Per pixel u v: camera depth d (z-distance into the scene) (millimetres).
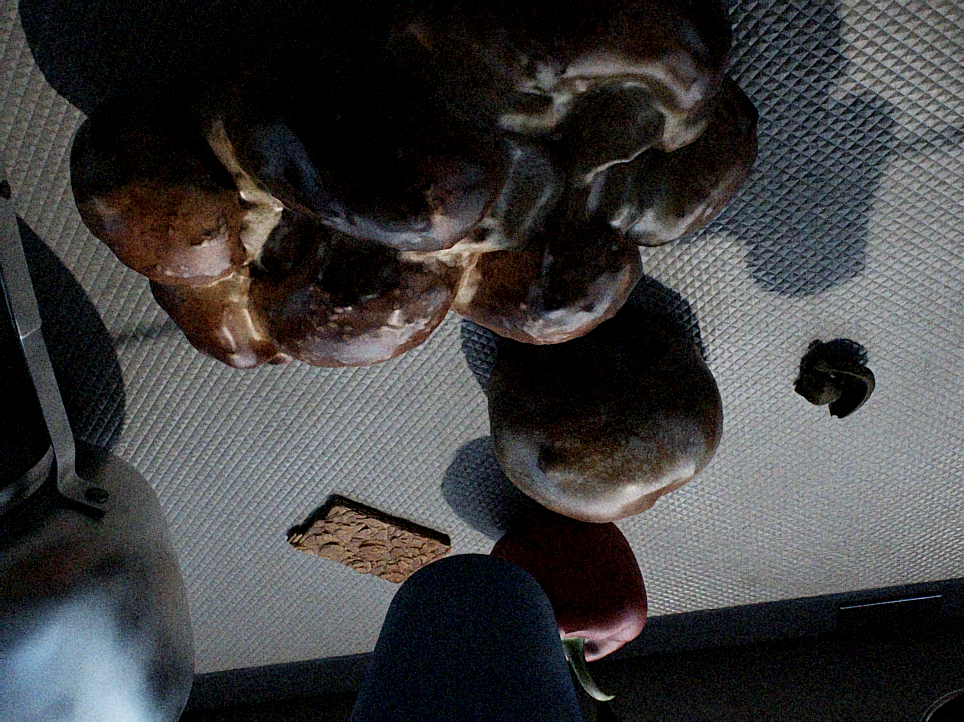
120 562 378
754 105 328
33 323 371
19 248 367
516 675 237
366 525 539
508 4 271
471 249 327
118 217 306
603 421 404
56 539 364
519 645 251
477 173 290
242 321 354
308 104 282
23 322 364
